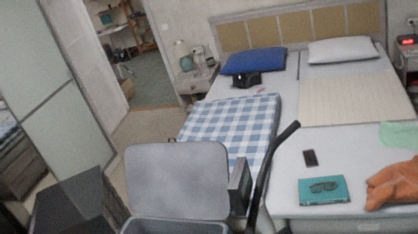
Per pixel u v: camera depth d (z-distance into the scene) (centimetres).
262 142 173.7
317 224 140.0
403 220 124.5
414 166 131.5
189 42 331.0
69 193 172.7
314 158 164.1
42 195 178.0
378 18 255.2
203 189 140.9
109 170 304.1
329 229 140.0
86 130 281.4
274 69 265.9
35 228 152.8
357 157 156.1
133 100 447.8
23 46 218.5
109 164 303.6
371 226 131.4
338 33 274.7
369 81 211.6
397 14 253.4
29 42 224.0
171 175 147.2
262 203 87.6
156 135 345.2
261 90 247.2
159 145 149.5
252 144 174.7
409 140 153.6
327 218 137.7
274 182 159.2
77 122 271.1
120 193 275.0
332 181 140.4
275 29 290.2
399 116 170.3
